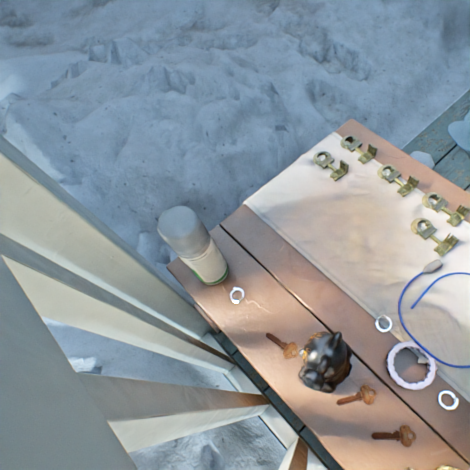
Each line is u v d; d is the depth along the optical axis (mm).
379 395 415
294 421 872
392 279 477
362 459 388
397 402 411
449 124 1265
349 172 561
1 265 82
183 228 360
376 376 426
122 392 180
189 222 363
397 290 470
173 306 614
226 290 487
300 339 450
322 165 563
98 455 57
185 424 261
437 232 504
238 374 780
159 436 228
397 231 508
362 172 560
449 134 1244
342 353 341
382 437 394
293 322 461
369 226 515
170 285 599
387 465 384
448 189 536
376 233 509
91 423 63
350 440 397
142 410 184
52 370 66
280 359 441
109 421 149
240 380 775
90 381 161
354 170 562
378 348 439
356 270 486
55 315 252
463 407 404
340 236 511
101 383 168
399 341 441
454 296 461
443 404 407
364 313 460
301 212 534
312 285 482
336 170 557
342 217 525
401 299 461
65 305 252
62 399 61
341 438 398
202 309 485
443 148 1218
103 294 298
